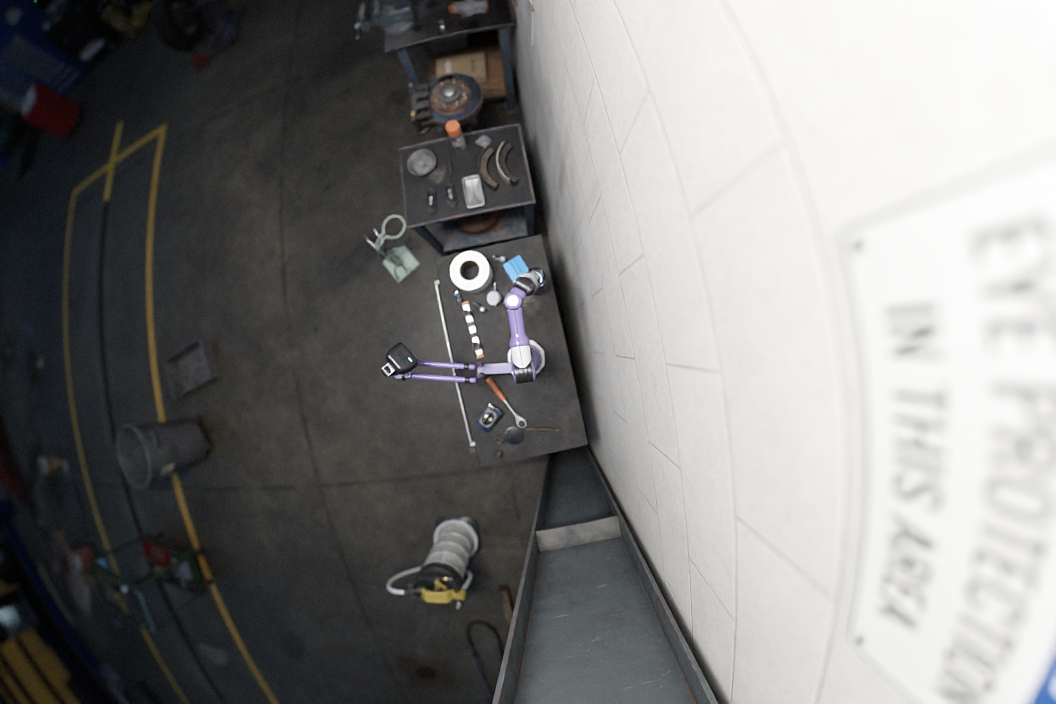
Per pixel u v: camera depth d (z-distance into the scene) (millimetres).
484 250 1470
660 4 325
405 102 2507
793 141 218
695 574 574
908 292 149
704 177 366
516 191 1674
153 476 1691
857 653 169
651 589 788
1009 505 82
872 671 150
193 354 2398
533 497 2407
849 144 168
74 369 2358
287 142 2484
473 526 2369
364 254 2456
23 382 2316
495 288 1435
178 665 2225
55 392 2336
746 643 368
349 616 2338
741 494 393
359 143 2489
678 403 586
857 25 126
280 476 2380
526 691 576
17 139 2457
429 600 1654
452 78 1650
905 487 155
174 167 2465
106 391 2365
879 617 157
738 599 401
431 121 1660
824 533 238
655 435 751
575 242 1364
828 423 236
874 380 183
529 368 984
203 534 2335
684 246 460
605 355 1189
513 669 609
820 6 143
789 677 258
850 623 186
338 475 2391
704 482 509
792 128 214
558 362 1457
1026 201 70
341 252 2454
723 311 390
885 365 173
